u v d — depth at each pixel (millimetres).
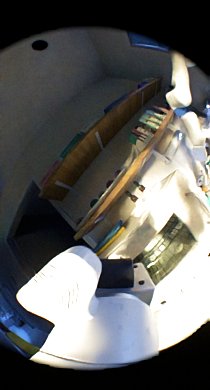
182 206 176
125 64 377
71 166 536
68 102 890
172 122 465
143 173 547
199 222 147
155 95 512
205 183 219
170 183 194
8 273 975
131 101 435
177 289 127
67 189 666
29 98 563
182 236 280
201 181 318
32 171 877
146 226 206
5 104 425
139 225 214
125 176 369
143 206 264
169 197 193
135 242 210
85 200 654
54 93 696
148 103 550
